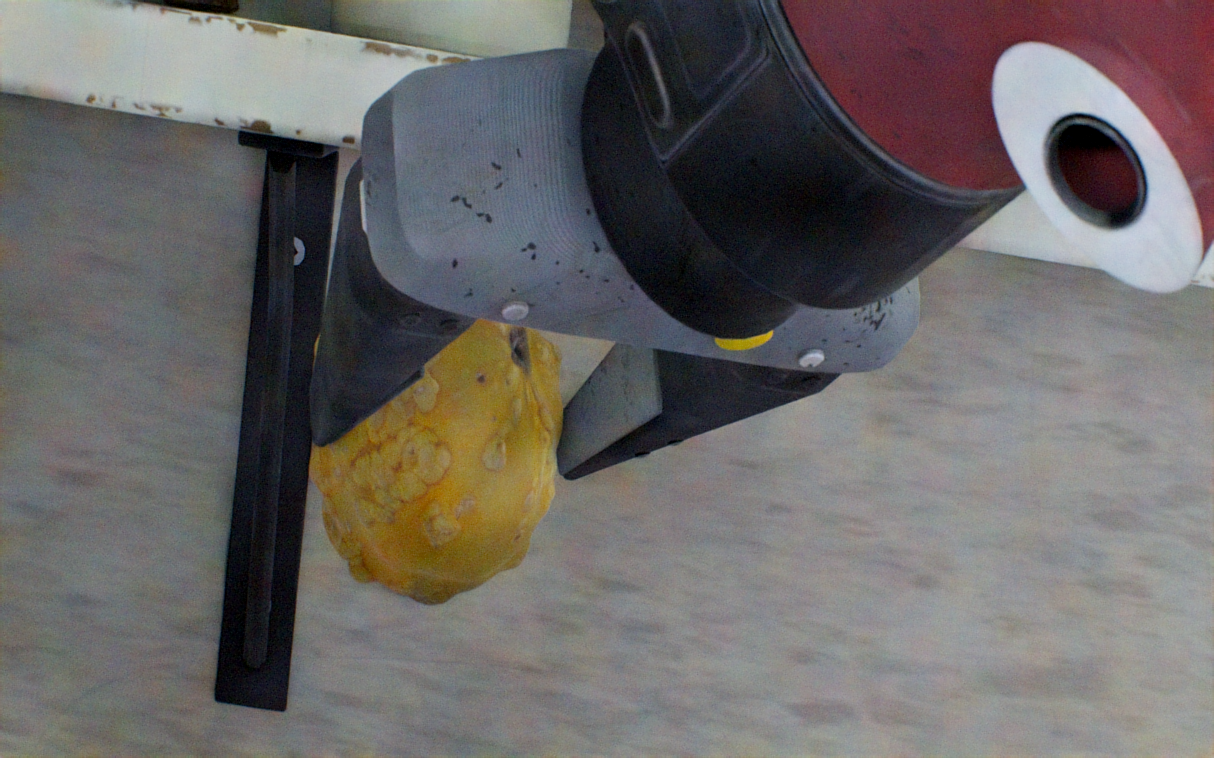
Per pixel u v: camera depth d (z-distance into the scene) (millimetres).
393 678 1116
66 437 1108
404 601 1116
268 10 1106
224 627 1109
